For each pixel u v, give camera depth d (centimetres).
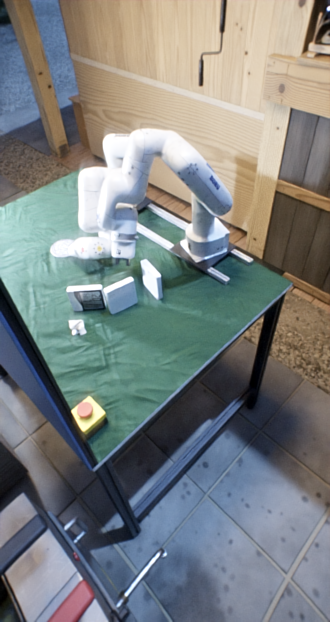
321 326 230.3
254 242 253.5
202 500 172.0
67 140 409.9
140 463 183.4
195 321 122.0
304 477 175.3
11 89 516.5
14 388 214.3
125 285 120.0
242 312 123.3
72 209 166.9
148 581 153.5
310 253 227.6
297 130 190.2
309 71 166.5
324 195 199.7
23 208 169.4
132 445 189.9
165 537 162.8
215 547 159.5
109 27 264.1
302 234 223.8
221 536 161.9
